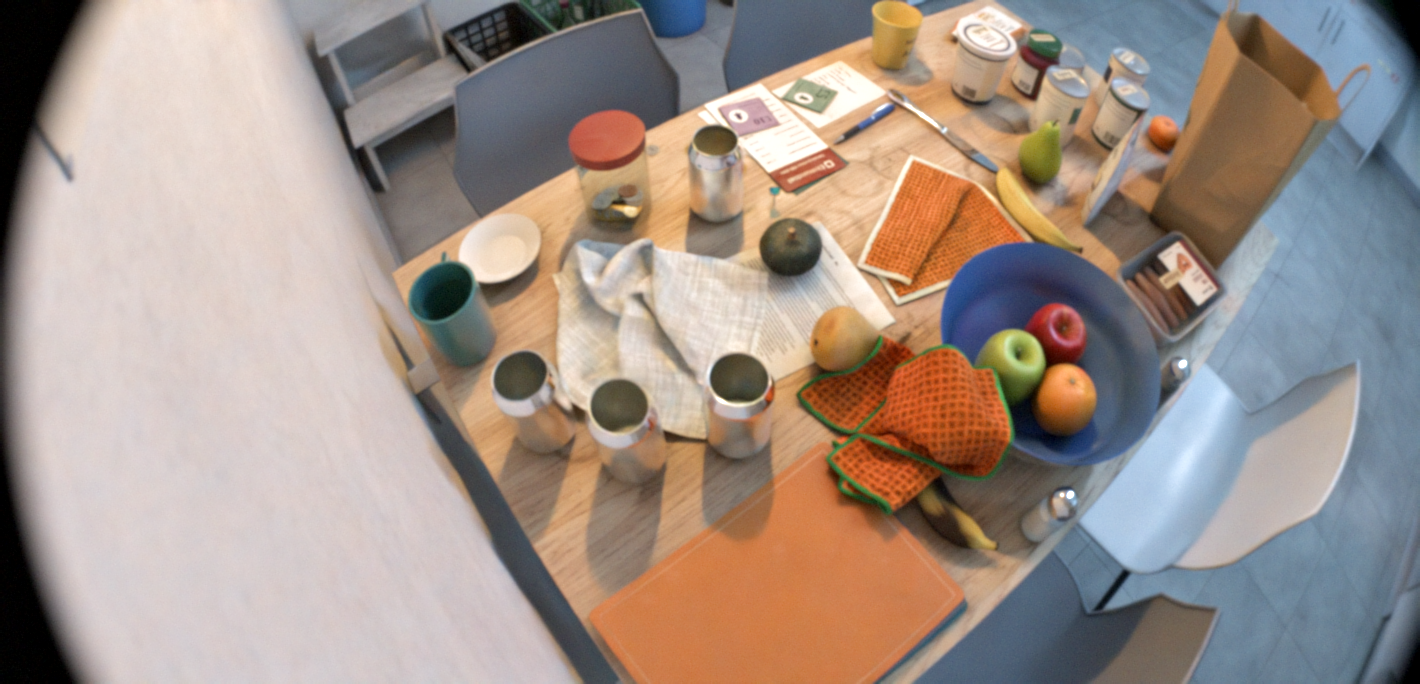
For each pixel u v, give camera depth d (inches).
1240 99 25.22
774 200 33.37
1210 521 34.32
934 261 32.29
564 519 25.93
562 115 43.01
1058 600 33.99
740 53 46.01
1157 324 28.91
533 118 41.80
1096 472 26.87
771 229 30.90
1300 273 70.98
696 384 28.85
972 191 34.45
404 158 77.55
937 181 35.04
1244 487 33.87
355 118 67.78
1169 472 38.70
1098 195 32.12
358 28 61.77
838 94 38.72
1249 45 28.94
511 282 31.64
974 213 33.98
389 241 65.74
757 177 35.07
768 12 45.56
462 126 38.24
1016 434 27.32
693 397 28.55
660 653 22.72
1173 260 31.02
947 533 24.85
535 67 39.41
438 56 75.14
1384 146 87.85
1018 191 33.27
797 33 48.93
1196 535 34.18
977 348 29.42
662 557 25.26
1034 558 25.05
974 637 34.02
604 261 30.68
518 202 34.25
